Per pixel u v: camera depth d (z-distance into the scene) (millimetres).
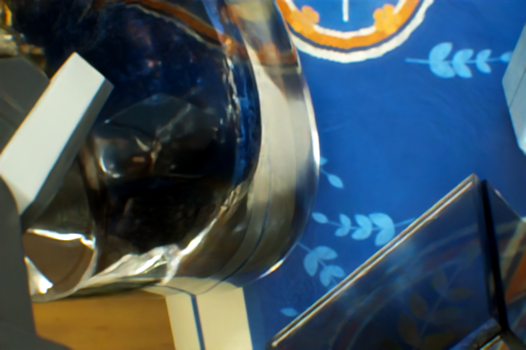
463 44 260
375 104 268
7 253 97
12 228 101
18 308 93
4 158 109
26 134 115
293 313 292
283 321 294
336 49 264
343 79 267
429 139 270
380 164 274
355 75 266
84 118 127
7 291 94
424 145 270
